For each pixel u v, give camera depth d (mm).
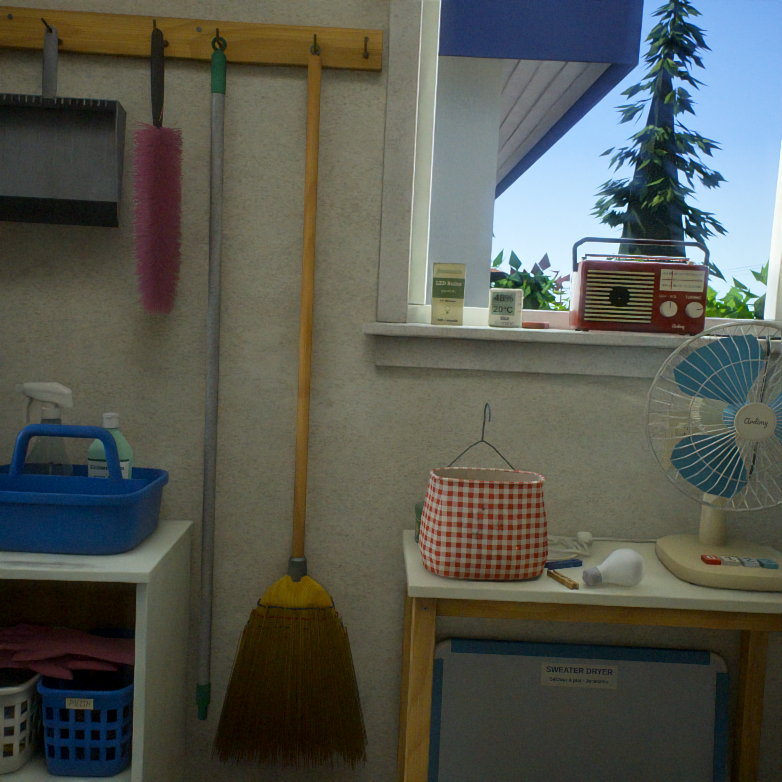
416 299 1672
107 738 1364
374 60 1500
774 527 1616
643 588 1307
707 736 1616
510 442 1592
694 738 1656
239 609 1618
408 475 1596
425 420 1586
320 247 1550
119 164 1467
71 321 1558
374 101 1526
